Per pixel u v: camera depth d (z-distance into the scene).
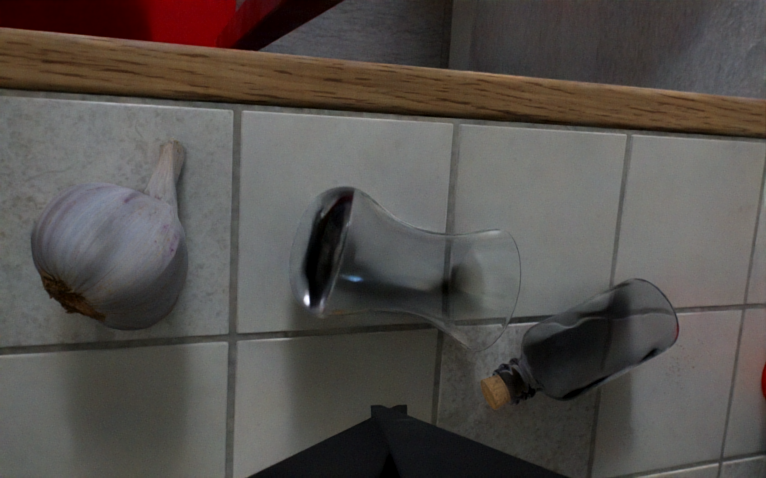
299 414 0.291
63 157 0.240
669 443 0.375
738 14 0.628
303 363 0.287
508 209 0.310
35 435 0.253
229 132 0.259
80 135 0.241
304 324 0.284
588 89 0.314
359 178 0.281
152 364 0.264
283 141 0.267
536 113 0.306
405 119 0.285
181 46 0.248
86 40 0.236
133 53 0.241
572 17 0.885
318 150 0.273
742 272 0.372
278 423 0.288
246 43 0.618
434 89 0.286
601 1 0.826
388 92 0.279
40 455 0.255
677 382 0.369
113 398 0.261
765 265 0.377
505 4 1.059
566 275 0.329
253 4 0.497
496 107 0.298
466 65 1.169
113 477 0.266
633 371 0.356
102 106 0.242
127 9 0.841
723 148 0.351
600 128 0.322
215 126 0.257
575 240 0.327
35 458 0.254
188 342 0.269
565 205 0.321
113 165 0.246
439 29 1.228
